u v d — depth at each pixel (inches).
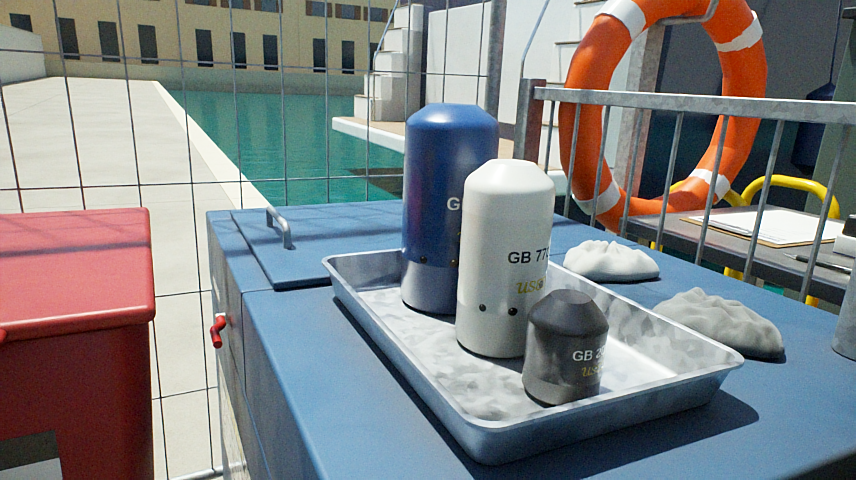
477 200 21.82
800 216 51.55
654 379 22.35
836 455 18.48
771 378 23.01
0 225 35.57
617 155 63.25
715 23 56.94
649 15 51.57
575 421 17.44
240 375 32.60
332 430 18.34
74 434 25.63
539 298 23.00
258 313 26.81
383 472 16.52
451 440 18.09
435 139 24.83
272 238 36.85
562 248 39.43
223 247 36.39
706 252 42.01
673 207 60.49
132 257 30.83
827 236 44.87
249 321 27.19
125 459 27.12
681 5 53.20
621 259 33.31
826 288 34.87
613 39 50.66
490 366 22.73
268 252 34.01
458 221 25.74
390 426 18.67
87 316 23.85
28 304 24.48
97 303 24.84
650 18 51.83
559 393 19.63
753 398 21.46
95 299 25.24
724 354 20.90
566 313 19.27
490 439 16.11
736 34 57.57
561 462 17.32
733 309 25.82
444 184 25.24
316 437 17.96
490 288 22.30
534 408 19.98
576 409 16.73
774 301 31.34
